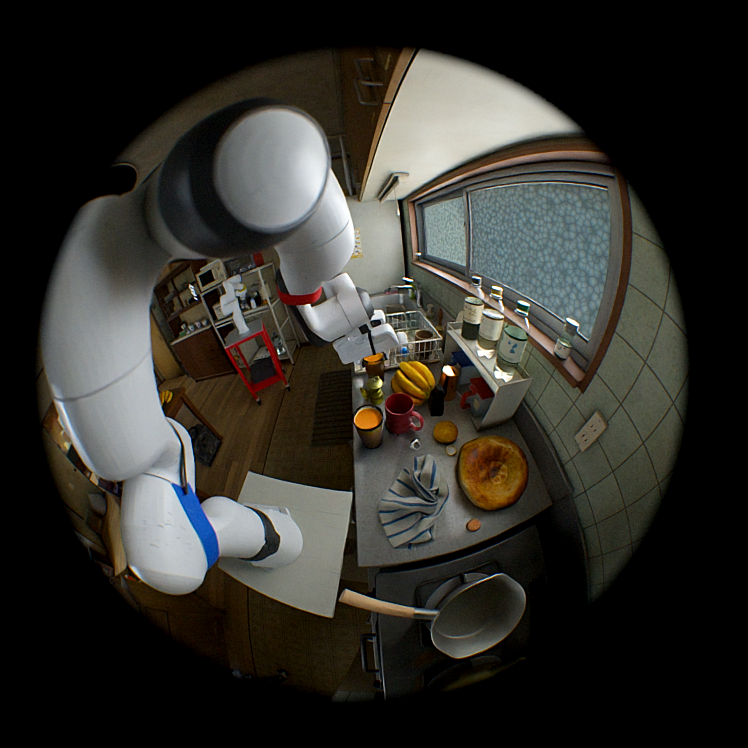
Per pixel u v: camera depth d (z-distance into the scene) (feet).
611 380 0.455
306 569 0.865
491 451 1.329
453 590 0.550
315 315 1.316
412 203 3.359
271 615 1.286
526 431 1.375
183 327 7.037
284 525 1.027
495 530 0.899
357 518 1.235
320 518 1.206
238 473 4.154
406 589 0.722
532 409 1.351
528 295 1.381
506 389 1.256
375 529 1.147
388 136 0.731
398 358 2.717
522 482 1.011
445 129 0.502
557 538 0.586
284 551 0.858
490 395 1.553
